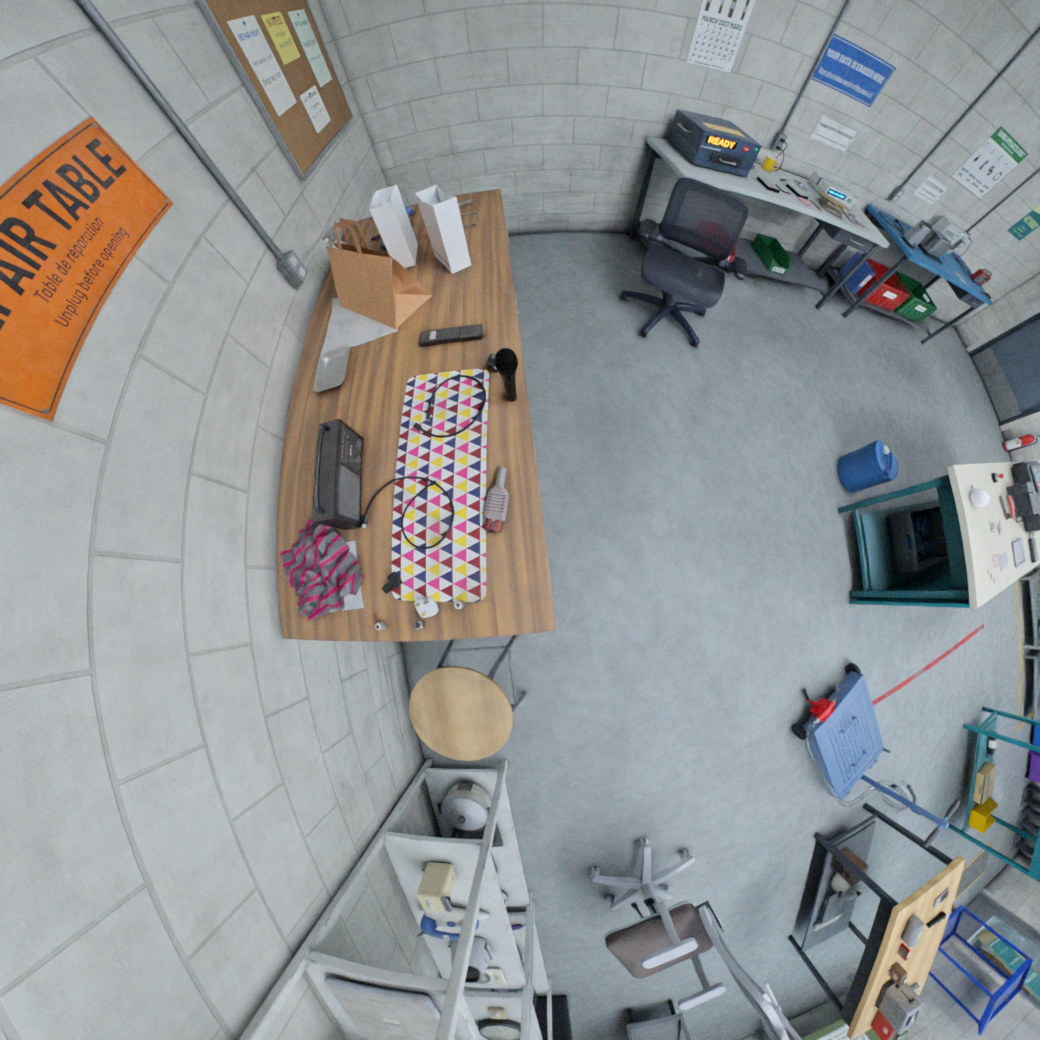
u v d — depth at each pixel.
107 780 0.170
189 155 0.238
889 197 0.983
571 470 1.684
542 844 1.359
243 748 0.467
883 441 1.698
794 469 1.669
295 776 0.592
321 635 0.704
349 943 0.425
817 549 1.589
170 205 0.253
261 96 0.308
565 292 1.881
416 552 0.727
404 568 0.722
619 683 1.518
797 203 1.015
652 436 1.707
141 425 0.330
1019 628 1.331
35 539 0.152
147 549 0.349
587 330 1.823
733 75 0.640
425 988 0.272
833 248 1.664
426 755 1.467
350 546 0.736
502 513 0.717
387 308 0.775
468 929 0.441
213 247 0.399
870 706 1.236
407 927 0.683
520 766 1.455
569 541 1.631
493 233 0.903
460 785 1.263
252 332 0.616
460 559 0.723
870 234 1.011
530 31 0.548
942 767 1.201
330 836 0.606
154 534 0.368
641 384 1.758
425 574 0.719
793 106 0.696
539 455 1.699
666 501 1.652
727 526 1.625
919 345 1.895
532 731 1.487
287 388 0.818
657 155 1.226
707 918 0.694
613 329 1.824
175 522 0.422
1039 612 1.203
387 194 0.660
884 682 1.414
